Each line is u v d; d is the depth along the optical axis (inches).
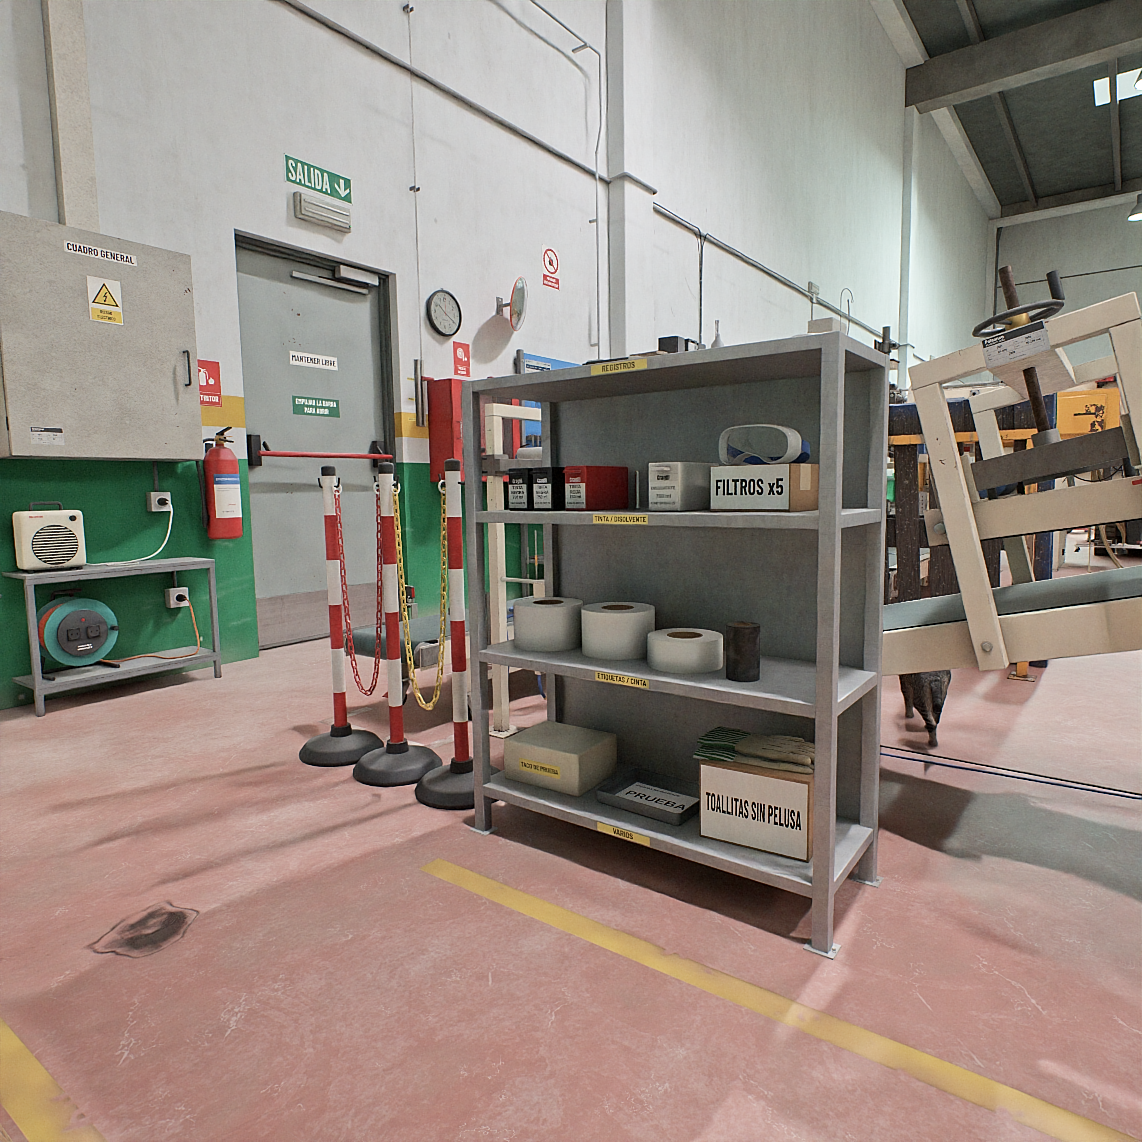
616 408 73.09
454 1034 45.38
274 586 157.80
